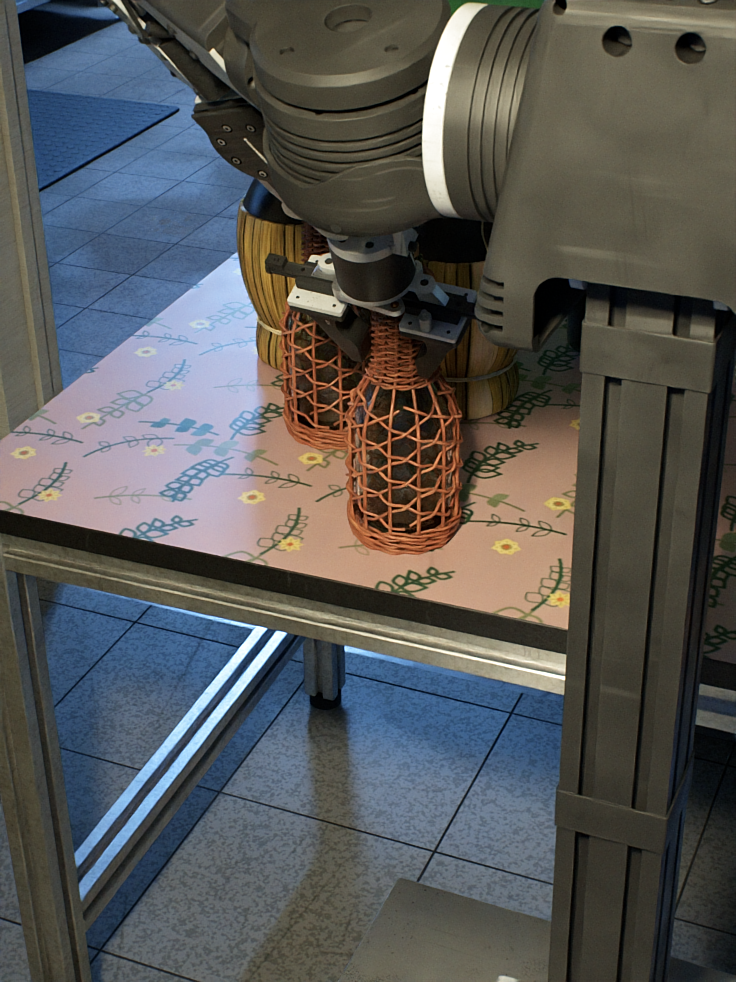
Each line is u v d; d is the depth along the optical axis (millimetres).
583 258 706
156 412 1498
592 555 813
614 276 705
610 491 803
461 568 1260
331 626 1287
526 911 1929
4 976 1852
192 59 929
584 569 819
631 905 926
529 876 1979
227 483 1381
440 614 1226
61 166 4286
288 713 2265
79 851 1707
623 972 953
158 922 1922
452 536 1296
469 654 1251
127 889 1971
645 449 773
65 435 1461
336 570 1260
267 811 2089
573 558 819
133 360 1596
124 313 3473
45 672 1493
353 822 2068
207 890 1967
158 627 2452
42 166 4289
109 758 2186
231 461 1415
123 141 4476
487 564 1264
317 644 2230
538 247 713
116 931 1911
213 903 1948
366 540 1281
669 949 991
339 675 2265
